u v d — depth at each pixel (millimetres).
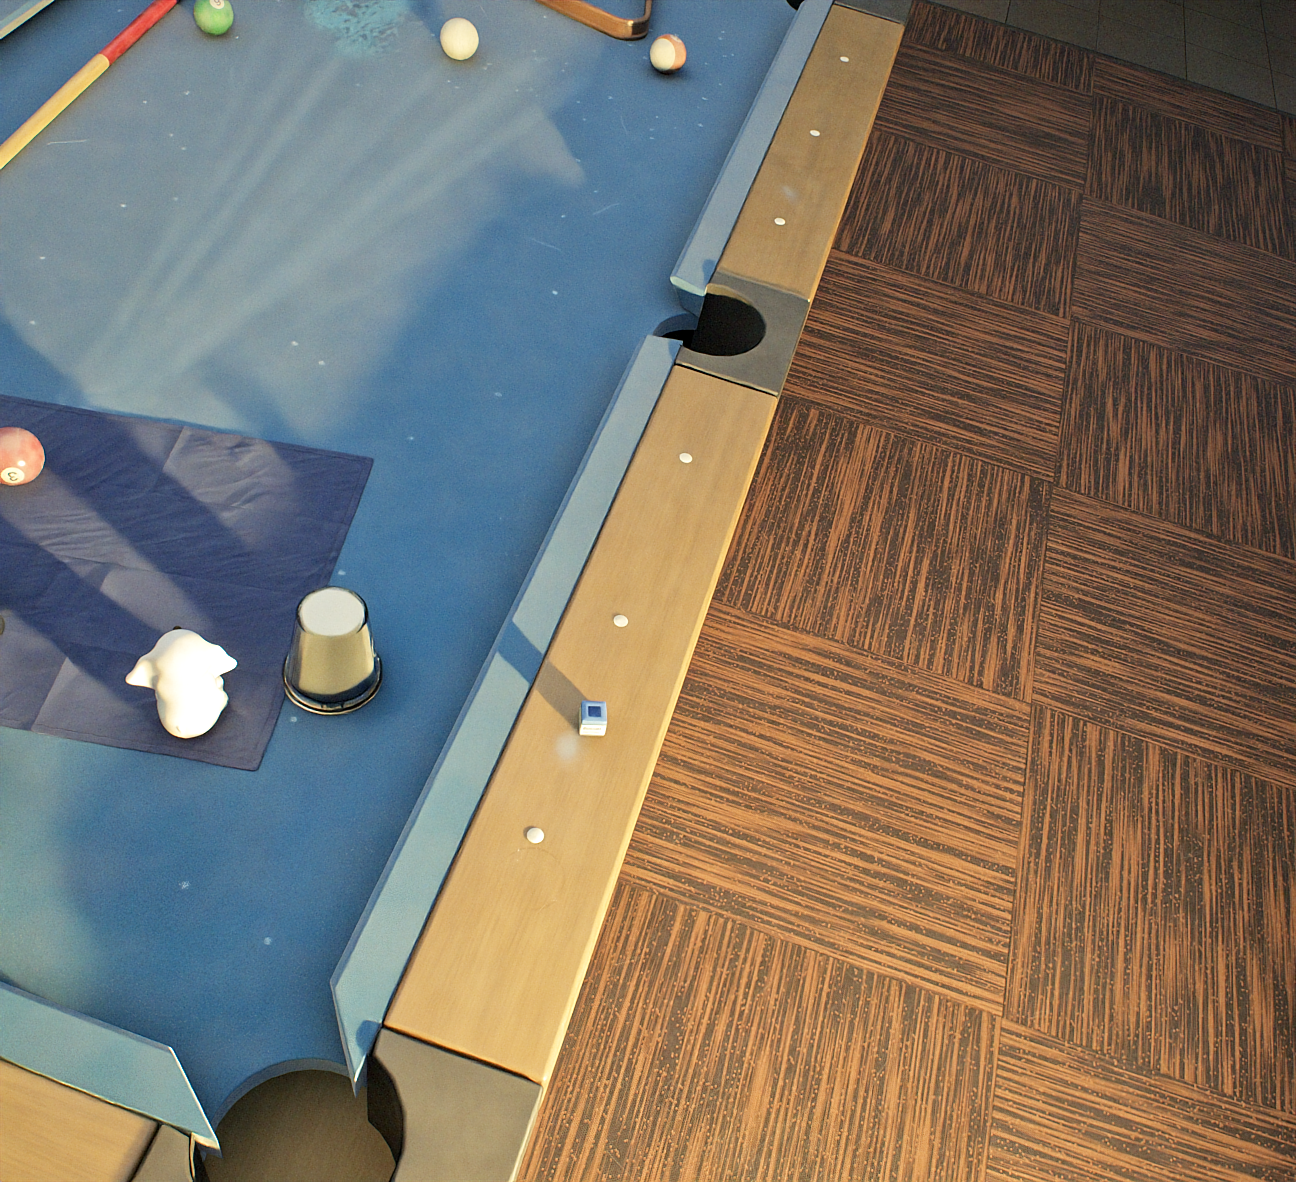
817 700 2215
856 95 1954
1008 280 3159
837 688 2240
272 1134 1021
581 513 1296
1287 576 2623
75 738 1085
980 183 3438
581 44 2004
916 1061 1825
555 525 1280
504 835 1045
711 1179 1675
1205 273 3330
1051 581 2501
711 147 1872
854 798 2096
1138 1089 1852
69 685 1117
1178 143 3779
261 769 1096
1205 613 2513
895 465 2649
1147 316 3155
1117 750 2254
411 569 1266
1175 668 2404
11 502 1236
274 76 1801
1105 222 3413
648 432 1390
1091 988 1945
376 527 1294
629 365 1464
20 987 946
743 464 1382
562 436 1427
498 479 1367
